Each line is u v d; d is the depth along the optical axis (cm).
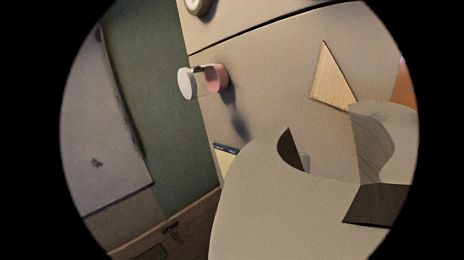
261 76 30.4
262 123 34.9
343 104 20.9
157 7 126.0
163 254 132.3
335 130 23.3
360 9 15.0
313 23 20.0
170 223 130.8
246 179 5.6
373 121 5.7
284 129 8.9
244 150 8.2
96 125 114.3
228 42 33.7
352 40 17.3
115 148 126.7
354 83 19.1
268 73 29.0
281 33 24.1
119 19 109.2
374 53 16.1
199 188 194.0
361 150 7.7
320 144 26.1
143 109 137.8
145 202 152.7
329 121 23.6
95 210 120.2
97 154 117.8
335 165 25.2
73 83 96.9
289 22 22.4
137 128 137.3
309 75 23.4
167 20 134.5
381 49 15.3
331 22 18.3
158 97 144.5
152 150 149.6
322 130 25.0
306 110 25.9
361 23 15.7
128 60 121.9
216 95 45.1
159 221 166.0
